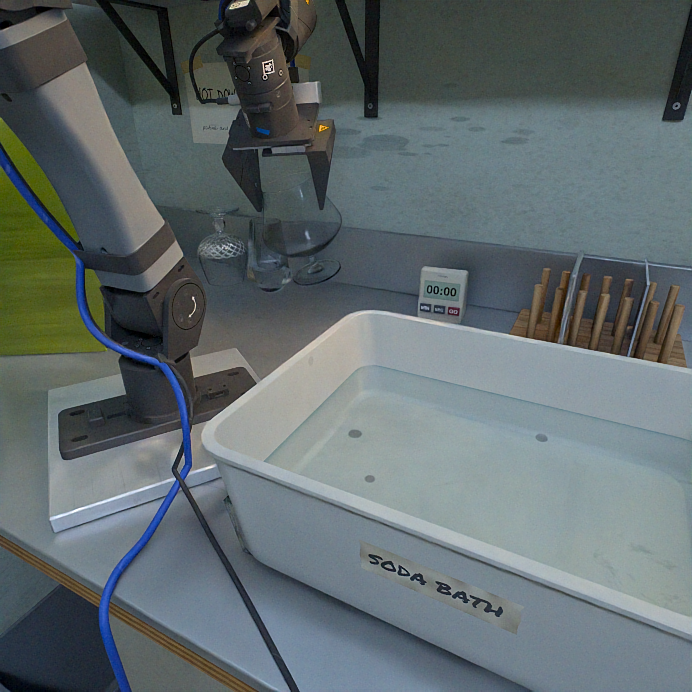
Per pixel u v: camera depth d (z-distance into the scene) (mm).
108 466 426
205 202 981
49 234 637
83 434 450
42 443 481
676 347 606
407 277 824
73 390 538
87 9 856
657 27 567
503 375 445
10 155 627
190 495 389
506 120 677
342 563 297
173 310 431
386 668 289
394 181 785
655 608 203
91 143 337
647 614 201
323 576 316
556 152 665
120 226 374
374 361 502
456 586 255
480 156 711
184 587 338
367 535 270
